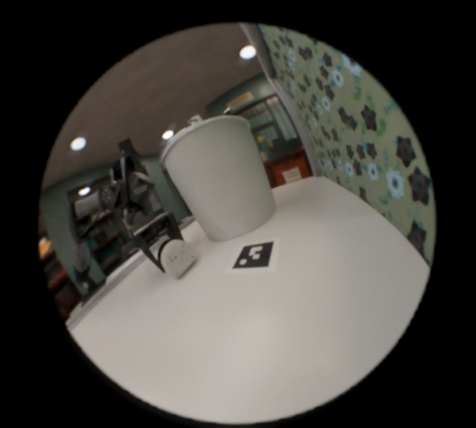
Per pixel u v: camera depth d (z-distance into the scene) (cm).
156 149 232.1
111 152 127.9
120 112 73.2
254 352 7.1
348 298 7.2
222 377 5.3
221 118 20.8
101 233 199.8
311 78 12.6
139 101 79.1
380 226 10.6
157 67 45.1
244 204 28.4
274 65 23.3
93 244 175.4
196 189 27.1
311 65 8.7
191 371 6.0
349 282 8.5
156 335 10.9
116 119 78.3
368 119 6.9
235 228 30.2
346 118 12.0
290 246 19.0
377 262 7.6
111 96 41.9
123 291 27.4
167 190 269.4
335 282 9.6
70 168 65.0
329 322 6.5
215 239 34.4
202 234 47.4
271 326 9.0
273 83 37.1
